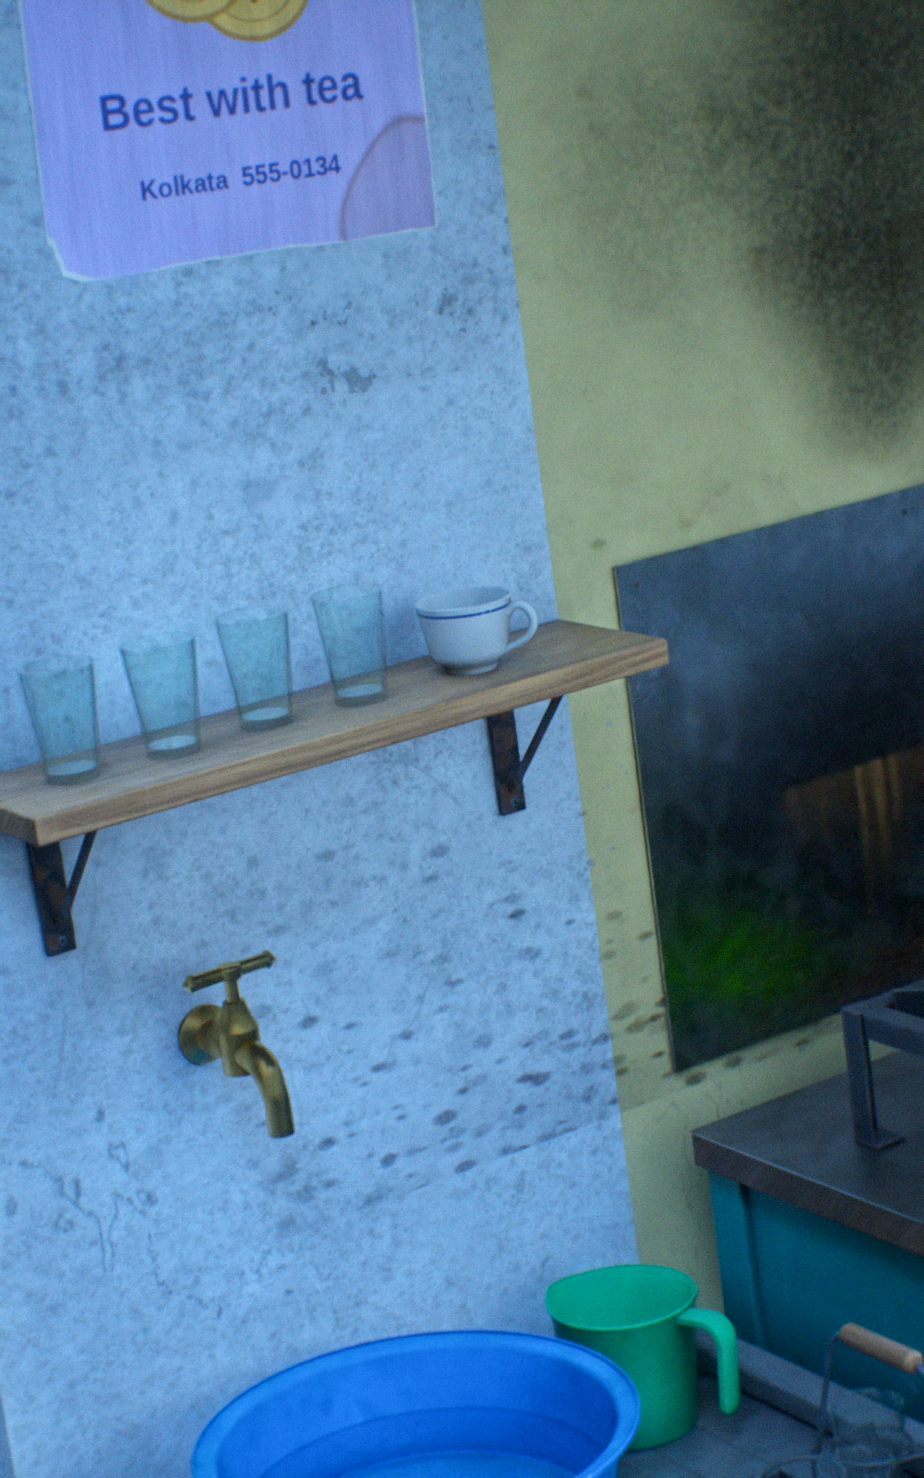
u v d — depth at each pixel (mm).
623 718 2770
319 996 2642
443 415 2630
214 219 2491
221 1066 2601
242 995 2602
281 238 2524
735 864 2853
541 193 2651
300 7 2506
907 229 2862
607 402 2716
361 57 2541
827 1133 2749
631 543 2749
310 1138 2656
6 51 2381
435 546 2643
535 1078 2771
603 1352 2648
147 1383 2604
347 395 2578
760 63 2753
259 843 2591
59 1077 2522
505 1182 2770
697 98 2723
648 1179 2855
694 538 2785
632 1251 2856
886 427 2883
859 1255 2666
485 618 2538
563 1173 2803
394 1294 2723
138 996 2550
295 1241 2662
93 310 2448
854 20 2801
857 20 2803
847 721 2900
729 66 2736
